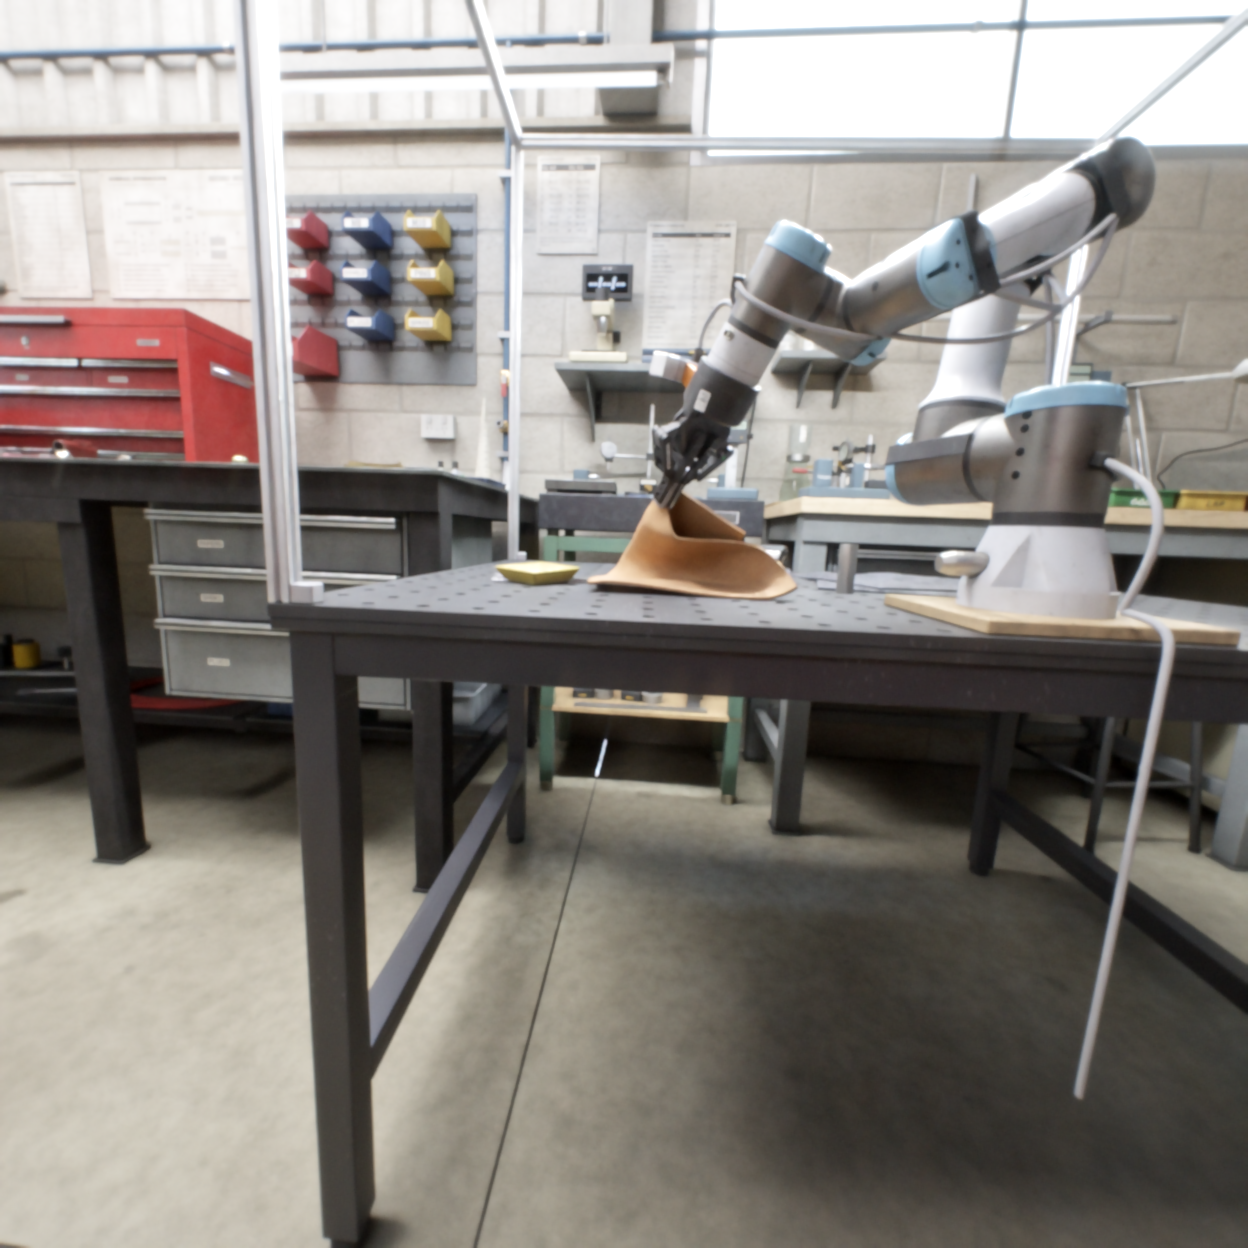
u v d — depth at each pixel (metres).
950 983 1.017
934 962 1.067
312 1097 0.770
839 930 1.144
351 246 1.938
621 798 1.679
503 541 2.062
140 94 1.928
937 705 0.472
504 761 1.913
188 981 0.954
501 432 1.960
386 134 1.873
